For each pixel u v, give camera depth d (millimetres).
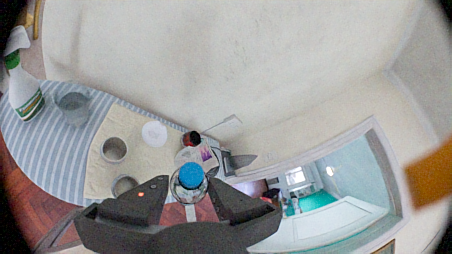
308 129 663
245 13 164
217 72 305
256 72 333
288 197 3857
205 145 584
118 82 207
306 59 298
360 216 291
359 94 480
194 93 359
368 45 185
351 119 487
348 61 296
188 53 227
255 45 244
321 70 352
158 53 197
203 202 1185
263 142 818
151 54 192
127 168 188
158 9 111
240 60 282
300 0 125
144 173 229
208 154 564
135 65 195
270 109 576
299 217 906
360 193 949
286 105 573
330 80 421
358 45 204
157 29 147
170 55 215
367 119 394
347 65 320
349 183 1380
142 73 224
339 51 253
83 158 87
